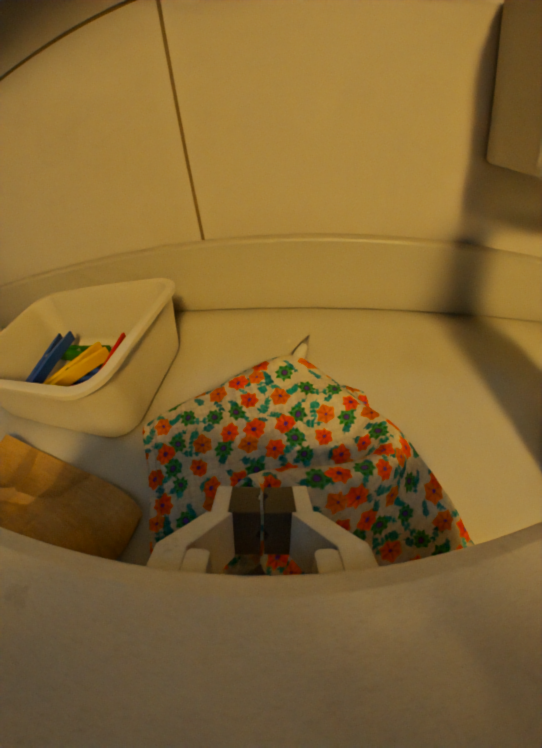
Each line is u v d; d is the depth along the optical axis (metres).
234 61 0.129
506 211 0.166
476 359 0.187
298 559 0.072
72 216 0.231
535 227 0.165
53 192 0.211
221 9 0.099
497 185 0.154
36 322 0.231
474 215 0.179
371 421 0.140
